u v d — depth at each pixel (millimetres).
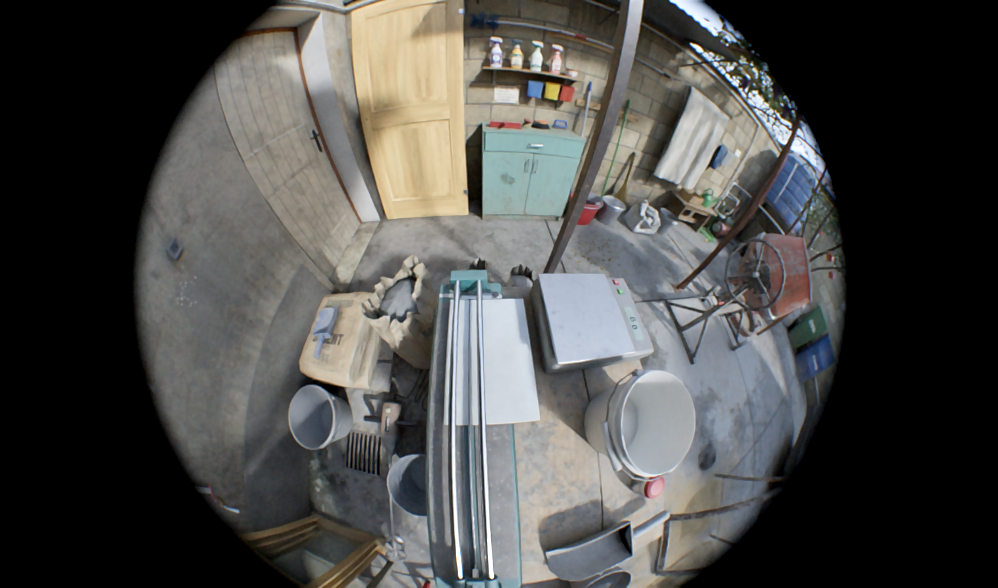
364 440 779
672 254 1726
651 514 191
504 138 1211
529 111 1350
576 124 1419
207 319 292
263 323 602
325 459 665
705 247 1904
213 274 331
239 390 386
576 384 412
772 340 984
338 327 809
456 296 454
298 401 690
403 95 1051
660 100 1024
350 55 724
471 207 2003
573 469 300
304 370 694
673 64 647
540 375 426
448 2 492
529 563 163
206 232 275
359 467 689
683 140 1166
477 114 1372
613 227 1913
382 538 437
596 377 420
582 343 367
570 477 290
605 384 408
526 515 244
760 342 1011
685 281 1319
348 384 704
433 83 1015
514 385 382
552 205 1718
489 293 528
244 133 381
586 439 337
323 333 720
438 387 381
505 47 882
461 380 384
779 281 405
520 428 358
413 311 717
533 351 461
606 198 1868
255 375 495
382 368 943
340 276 1419
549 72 998
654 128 1291
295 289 829
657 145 1440
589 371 429
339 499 538
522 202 1690
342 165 1311
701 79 620
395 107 1109
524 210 1765
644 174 1769
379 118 1151
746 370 882
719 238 2142
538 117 1392
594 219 1975
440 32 702
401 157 1430
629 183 1899
